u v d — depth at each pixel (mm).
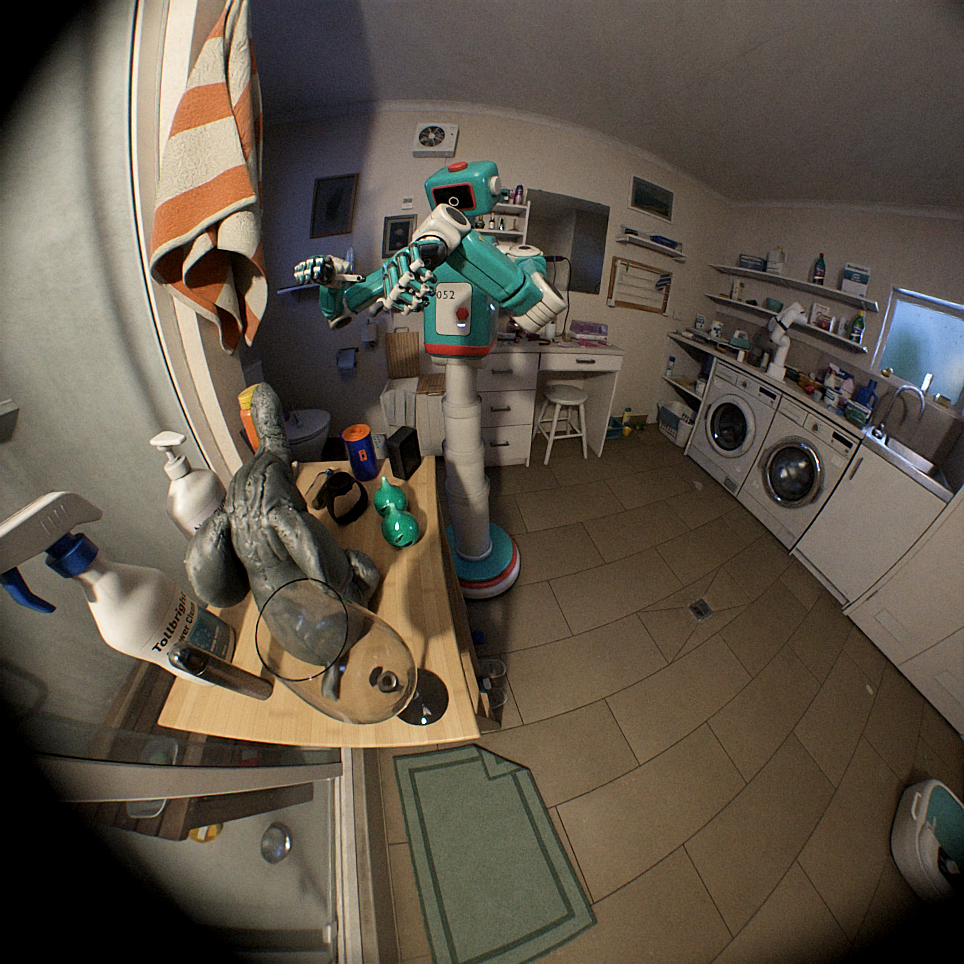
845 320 1079
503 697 614
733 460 1744
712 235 1952
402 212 1212
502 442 1710
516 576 1087
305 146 703
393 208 1176
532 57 567
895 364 898
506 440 1713
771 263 1536
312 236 1022
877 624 531
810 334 1463
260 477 152
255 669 114
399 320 1537
